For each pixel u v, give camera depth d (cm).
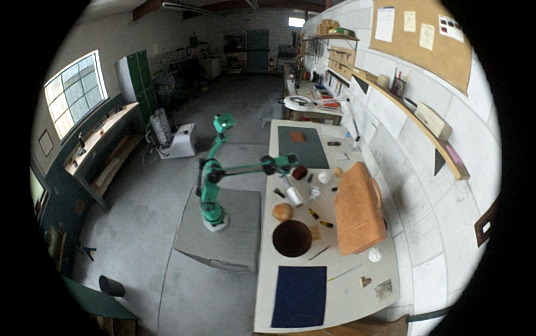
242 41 496.7
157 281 89.5
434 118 27.1
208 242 69.2
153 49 232.9
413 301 20.4
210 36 482.2
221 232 74.1
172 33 274.0
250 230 76.0
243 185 183.6
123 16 87.4
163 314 64.0
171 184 178.1
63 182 64.4
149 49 219.5
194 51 429.0
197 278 102.5
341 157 103.0
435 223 30.4
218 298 91.2
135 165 198.5
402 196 58.1
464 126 16.8
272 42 506.8
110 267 76.3
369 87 90.4
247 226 77.6
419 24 19.9
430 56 24.7
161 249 116.2
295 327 33.2
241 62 577.7
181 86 337.5
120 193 155.7
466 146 16.8
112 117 157.5
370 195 48.7
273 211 70.9
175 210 152.3
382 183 78.8
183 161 209.1
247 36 490.3
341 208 61.3
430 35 17.3
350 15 85.0
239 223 78.6
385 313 32.5
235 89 430.4
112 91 159.6
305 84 204.9
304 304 41.3
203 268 110.9
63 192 62.0
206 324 68.7
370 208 45.4
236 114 309.8
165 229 133.6
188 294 88.6
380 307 31.2
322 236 64.3
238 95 391.3
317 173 93.0
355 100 115.5
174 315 67.4
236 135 255.6
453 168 17.9
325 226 68.0
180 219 145.3
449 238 19.0
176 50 317.9
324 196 80.9
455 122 21.9
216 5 266.3
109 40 94.0
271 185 86.0
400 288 34.6
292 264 55.3
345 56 118.5
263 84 469.1
